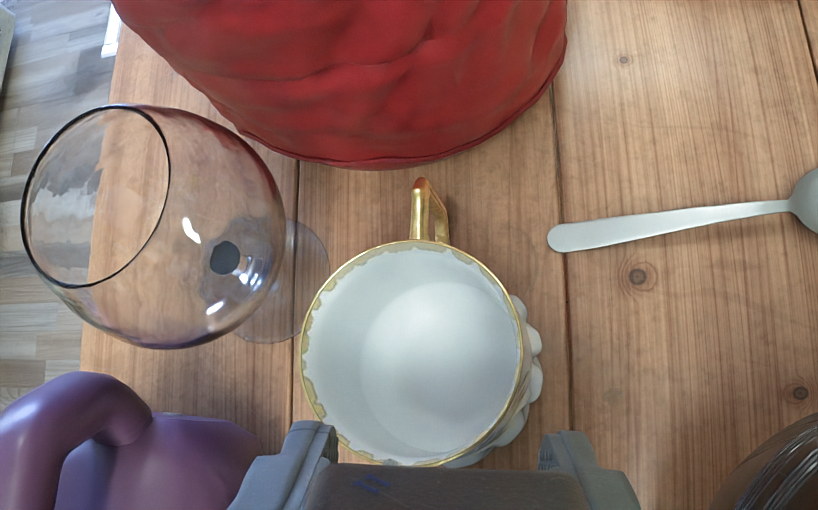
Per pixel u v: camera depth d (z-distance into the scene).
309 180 0.382
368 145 0.329
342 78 0.265
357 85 0.263
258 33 0.224
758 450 0.207
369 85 0.261
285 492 0.131
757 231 0.313
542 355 0.327
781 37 0.331
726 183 0.322
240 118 0.342
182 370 0.375
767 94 0.326
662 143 0.335
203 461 0.277
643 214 0.323
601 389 0.316
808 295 0.299
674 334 0.313
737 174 0.321
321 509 0.068
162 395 0.375
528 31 0.281
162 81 0.428
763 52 0.331
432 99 0.286
